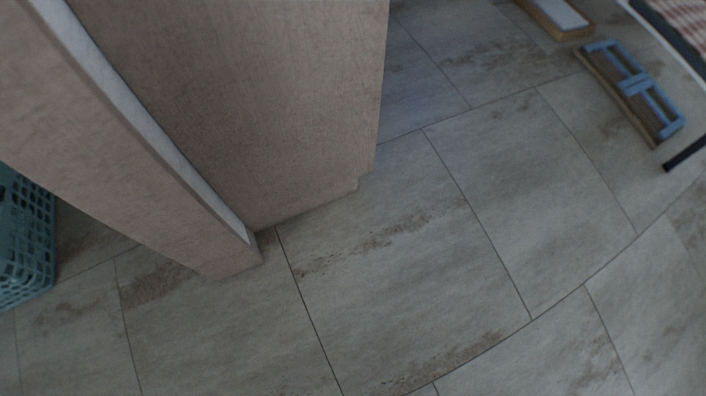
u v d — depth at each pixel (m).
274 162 0.566
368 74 0.465
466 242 0.764
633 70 0.984
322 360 0.675
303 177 0.656
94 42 0.245
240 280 0.756
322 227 0.800
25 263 0.650
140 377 0.663
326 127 0.541
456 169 0.845
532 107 0.922
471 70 0.991
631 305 0.656
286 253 0.778
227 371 0.670
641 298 0.659
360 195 0.829
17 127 0.198
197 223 0.477
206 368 0.674
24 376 0.648
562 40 1.054
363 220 0.802
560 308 0.678
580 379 0.602
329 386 0.651
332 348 0.685
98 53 0.250
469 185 0.824
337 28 0.367
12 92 0.173
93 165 0.281
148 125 0.341
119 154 0.288
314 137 0.552
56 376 0.654
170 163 0.379
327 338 0.694
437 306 0.708
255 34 0.329
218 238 0.553
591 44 0.999
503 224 0.776
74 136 0.241
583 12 1.080
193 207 0.435
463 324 0.687
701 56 0.559
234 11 0.292
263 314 0.722
